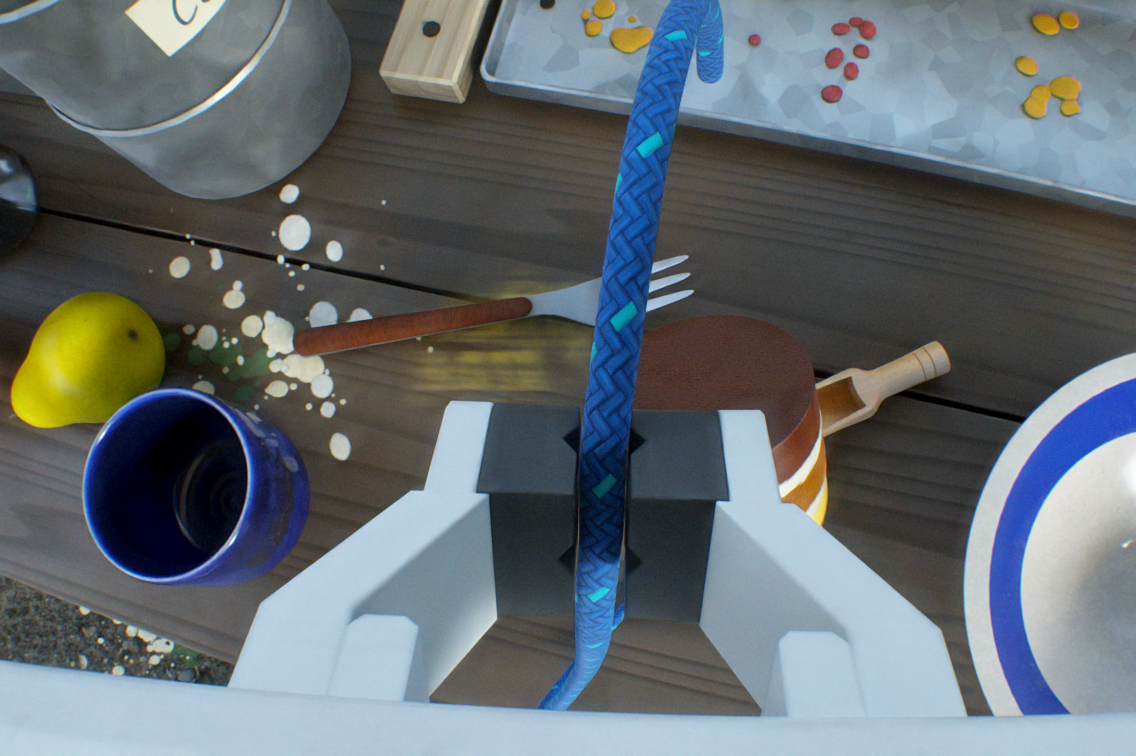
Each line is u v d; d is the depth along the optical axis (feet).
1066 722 0.189
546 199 1.553
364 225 1.591
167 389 1.301
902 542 1.350
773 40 1.546
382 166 1.612
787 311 1.452
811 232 1.475
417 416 1.501
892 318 1.425
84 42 1.126
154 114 1.324
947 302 1.418
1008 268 1.415
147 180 1.682
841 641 0.238
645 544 0.305
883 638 0.238
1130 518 1.247
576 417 0.328
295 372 1.548
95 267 1.658
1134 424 1.182
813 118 1.504
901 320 1.423
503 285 1.530
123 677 0.203
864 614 0.246
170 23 1.176
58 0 1.031
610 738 0.189
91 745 0.181
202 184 1.570
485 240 1.552
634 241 0.306
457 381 1.505
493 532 0.305
